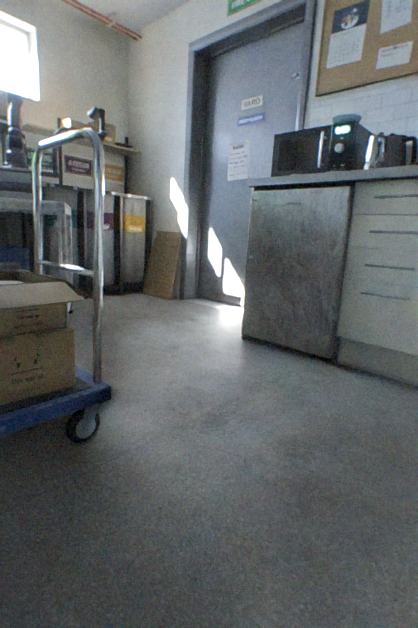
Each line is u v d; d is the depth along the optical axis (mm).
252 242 1961
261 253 1928
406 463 1002
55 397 917
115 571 638
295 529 753
